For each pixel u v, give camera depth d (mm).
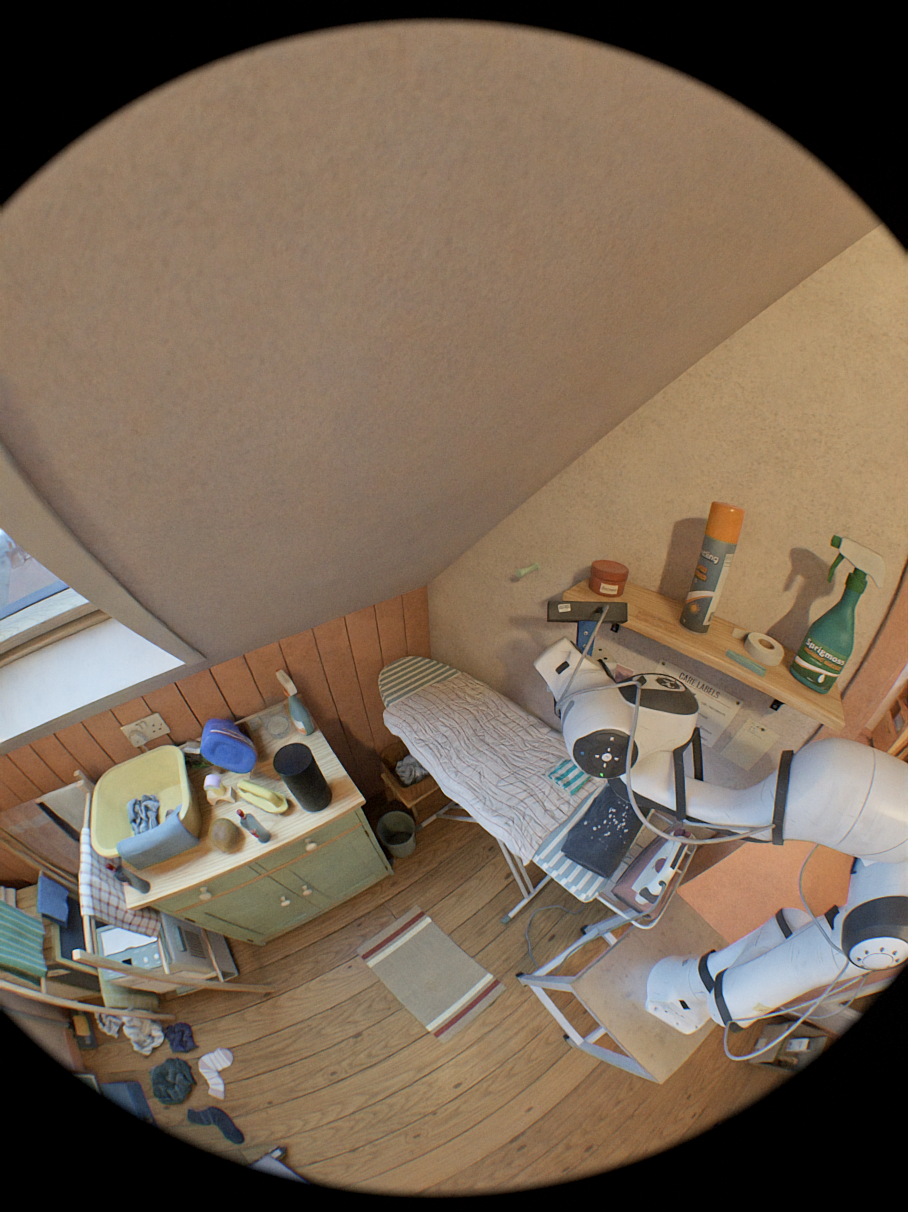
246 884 653
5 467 80
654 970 346
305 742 949
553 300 197
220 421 190
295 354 172
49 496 129
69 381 83
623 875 501
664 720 291
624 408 463
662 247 135
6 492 91
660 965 349
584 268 163
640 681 325
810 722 348
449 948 898
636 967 373
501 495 668
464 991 722
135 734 696
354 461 334
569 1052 417
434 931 970
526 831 650
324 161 54
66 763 555
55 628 470
